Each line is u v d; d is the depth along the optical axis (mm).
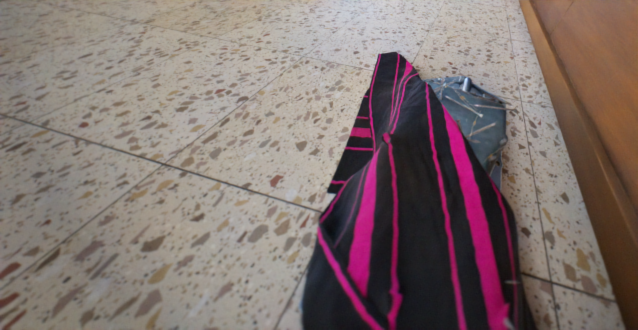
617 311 248
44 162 327
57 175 315
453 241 216
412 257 204
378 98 482
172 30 646
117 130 378
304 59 583
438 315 175
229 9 787
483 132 335
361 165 360
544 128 457
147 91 452
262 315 226
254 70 531
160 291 233
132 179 318
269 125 410
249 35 657
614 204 290
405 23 808
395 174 260
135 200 298
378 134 400
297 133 401
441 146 286
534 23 793
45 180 308
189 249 262
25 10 671
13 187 299
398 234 217
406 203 240
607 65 397
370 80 535
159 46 579
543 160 396
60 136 361
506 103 466
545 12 764
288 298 237
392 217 228
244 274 249
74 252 252
